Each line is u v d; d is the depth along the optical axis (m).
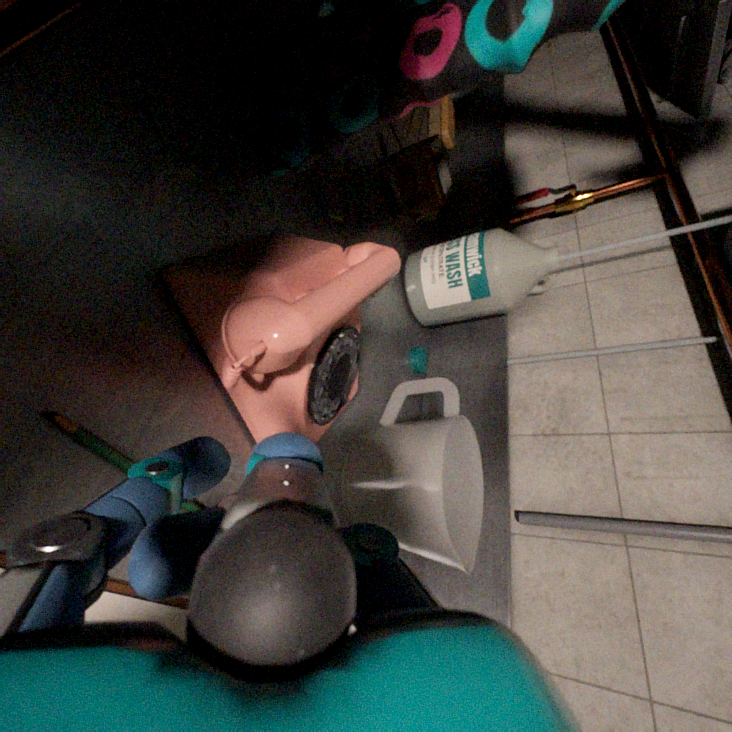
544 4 0.250
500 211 0.870
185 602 0.265
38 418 0.207
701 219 0.628
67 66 0.240
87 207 0.241
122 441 0.243
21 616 0.056
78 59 0.246
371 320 0.561
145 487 0.092
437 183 0.622
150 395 0.262
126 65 0.274
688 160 0.702
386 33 0.314
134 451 0.249
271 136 0.377
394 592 0.072
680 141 0.734
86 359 0.231
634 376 0.551
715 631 0.386
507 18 0.252
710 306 0.550
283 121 0.362
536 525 0.501
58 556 0.068
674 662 0.388
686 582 0.414
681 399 0.507
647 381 0.539
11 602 0.058
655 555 0.438
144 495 0.090
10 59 0.215
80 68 0.246
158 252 0.279
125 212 0.261
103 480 0.232
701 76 0.698
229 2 0.374
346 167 0.546
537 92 1.073
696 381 0.510
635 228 0.681
